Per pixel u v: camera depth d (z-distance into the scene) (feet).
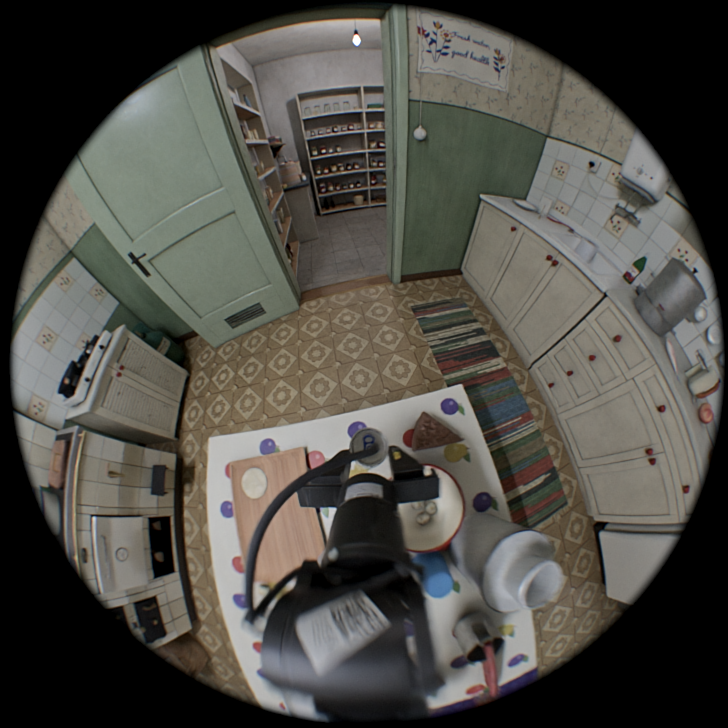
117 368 2.428
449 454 1.309
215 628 1.523
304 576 0.239
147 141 1.026
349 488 0.488
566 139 1.748
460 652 0.508
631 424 1.583
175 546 2.240
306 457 1.372
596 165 1.497
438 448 1.340
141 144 0.993
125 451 2.086
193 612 1.601
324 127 6.295
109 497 1.424
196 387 4.619
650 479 1.070
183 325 5.125
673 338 1.188
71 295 1.762
